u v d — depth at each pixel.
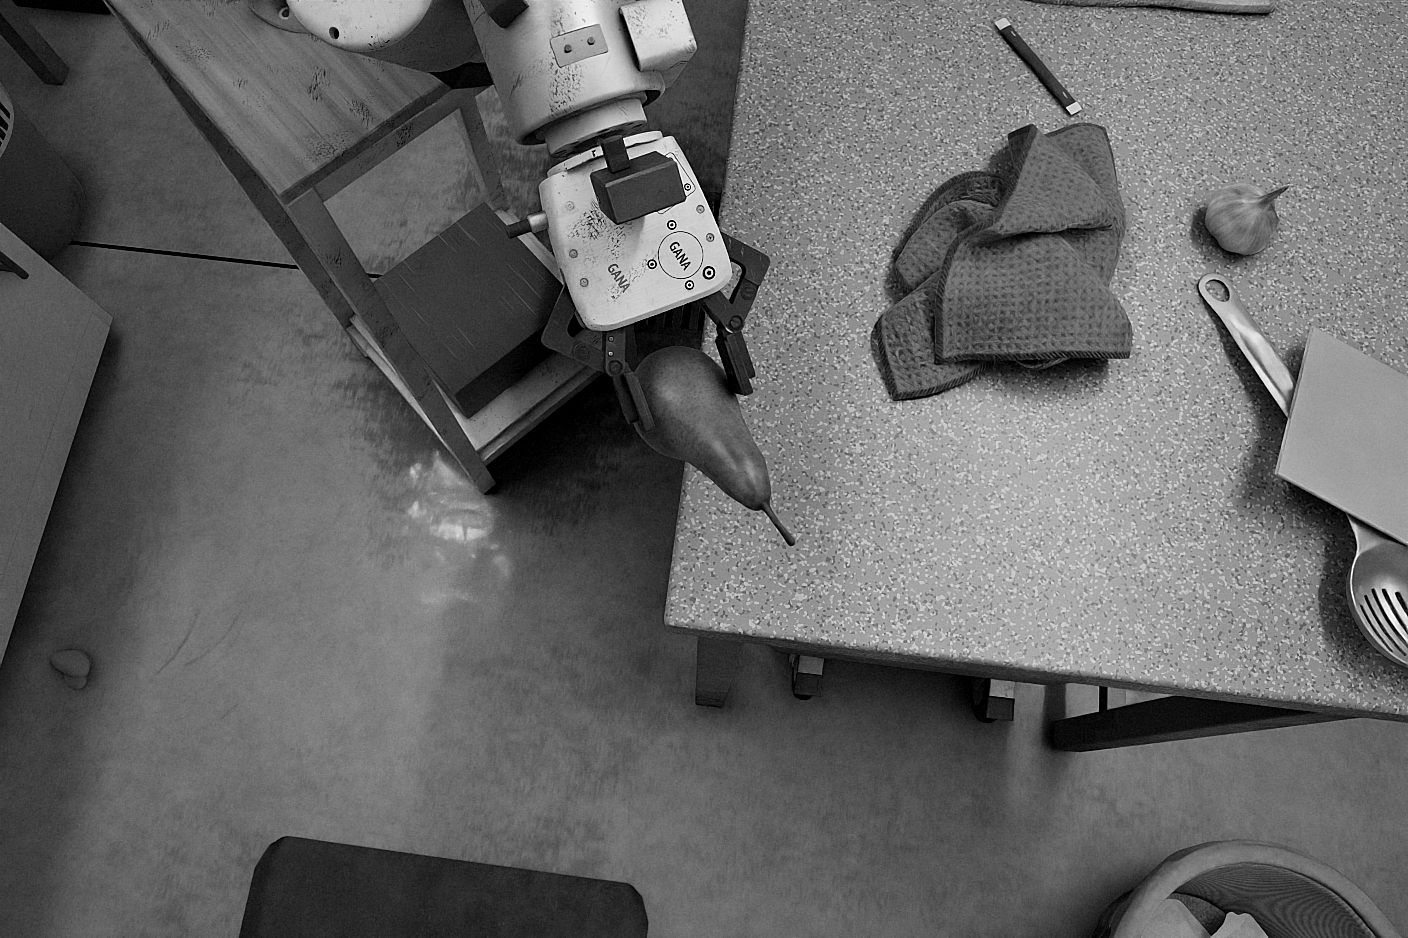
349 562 1.658
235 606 1.634
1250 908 1.435
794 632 0.728
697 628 0.730
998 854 1.528
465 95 0.910
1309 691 0.717
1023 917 1.501
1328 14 0.900
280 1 0.880
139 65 1.955
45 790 1.545
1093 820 1.543
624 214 0.543
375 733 1.576
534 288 1.533
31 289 1.533
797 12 0.894
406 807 1.543
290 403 1.742
